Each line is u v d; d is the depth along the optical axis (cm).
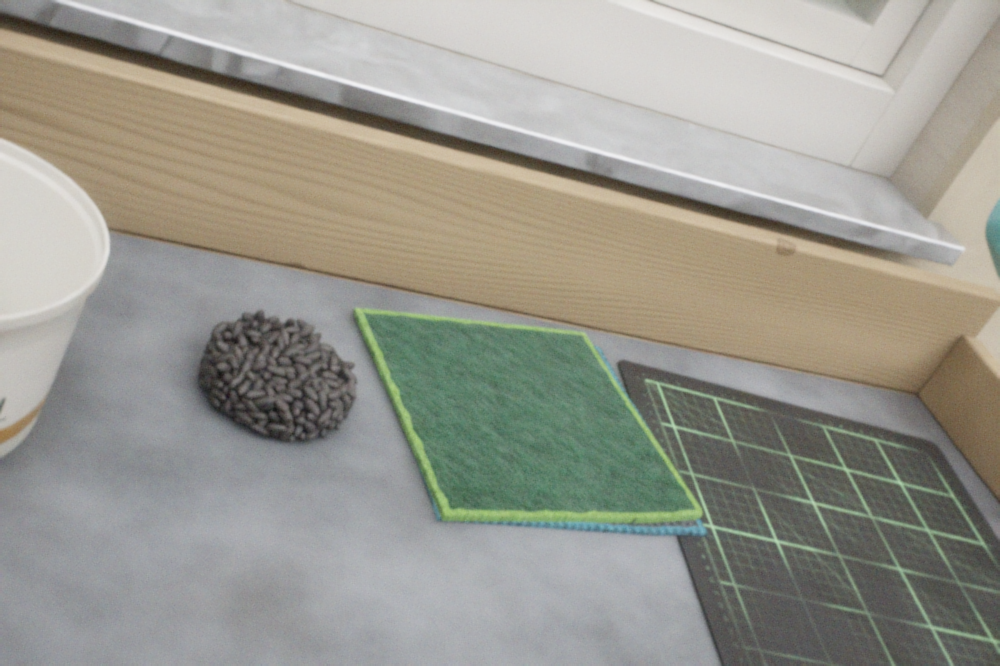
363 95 87.5
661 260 93.0
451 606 65.8
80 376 68.6
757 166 106.6
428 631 63.8
